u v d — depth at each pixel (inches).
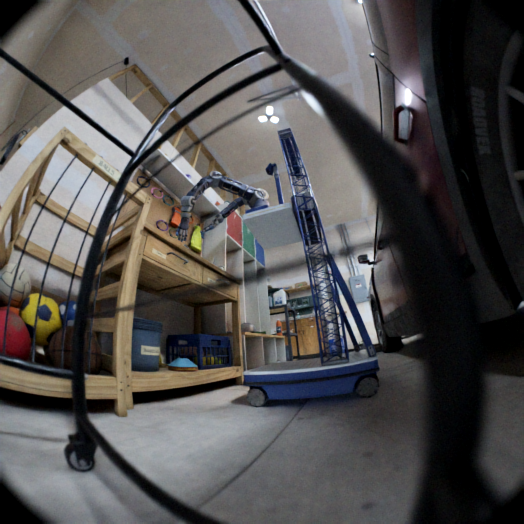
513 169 5.89
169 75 62.24
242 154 117.47
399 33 8.15
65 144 16.38
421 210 2.49
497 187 8.29
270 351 86.22
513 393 4.94
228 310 85.98
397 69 13.94
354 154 3.85
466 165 12.28
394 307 53.25
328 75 69.76
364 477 6.72
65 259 29.70
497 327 29.27
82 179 35.59
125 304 25.07
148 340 33.35
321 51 57.36
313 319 154.21
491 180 8.77
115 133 45.95
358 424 16.21
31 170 11.34
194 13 34.39
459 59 5.14
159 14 29.47
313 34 48.95
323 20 40.98
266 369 34.36
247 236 106.08
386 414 16.44
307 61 63.29
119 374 20.03
